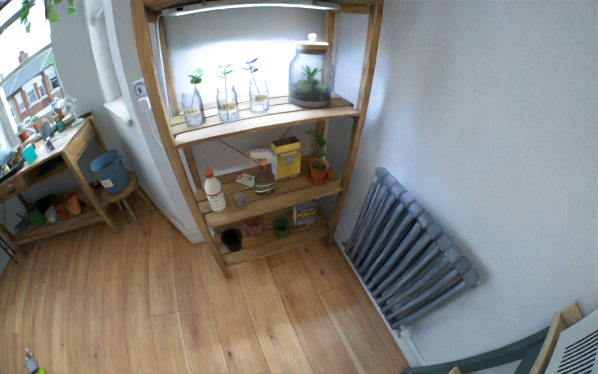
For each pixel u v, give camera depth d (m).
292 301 1.061
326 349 0.856
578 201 0.132
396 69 0.582
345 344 0.869
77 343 0.633
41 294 0.756
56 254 1.059
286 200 0.913
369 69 0.599
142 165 1.133
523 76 0.213
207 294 1.068
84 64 0.880
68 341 0.611
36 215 0.933
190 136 0.576
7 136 0.737
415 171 0.640
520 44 0.184
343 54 0.809
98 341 0.704
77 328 0.708
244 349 0.853
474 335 0.409
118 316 0.866
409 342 0.741
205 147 0.935
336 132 1.066
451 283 0.535
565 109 0.135
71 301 0.828
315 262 1.243
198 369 0.743
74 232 1.260
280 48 0.757
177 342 0.835
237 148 1.006
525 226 0.282
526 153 0.262
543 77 0.164
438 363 0.555
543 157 0.219
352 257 0.998
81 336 0.681
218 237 1.181
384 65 0.624
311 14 0.689
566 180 0.163
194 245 1.307
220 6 0.439
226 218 0.836
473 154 0.414
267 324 0.961
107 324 0.806
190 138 0.568
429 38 0.416
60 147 0.776
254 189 0.961
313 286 1.127
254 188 0.981
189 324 0.923
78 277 0.979
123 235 1.312
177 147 0.549
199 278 1.138
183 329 0.896
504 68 0.253
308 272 1.194
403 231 0.628
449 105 0.446
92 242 1.222
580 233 0.121
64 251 1.102
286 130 1.042
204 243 1.324
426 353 0.637
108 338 0.743
